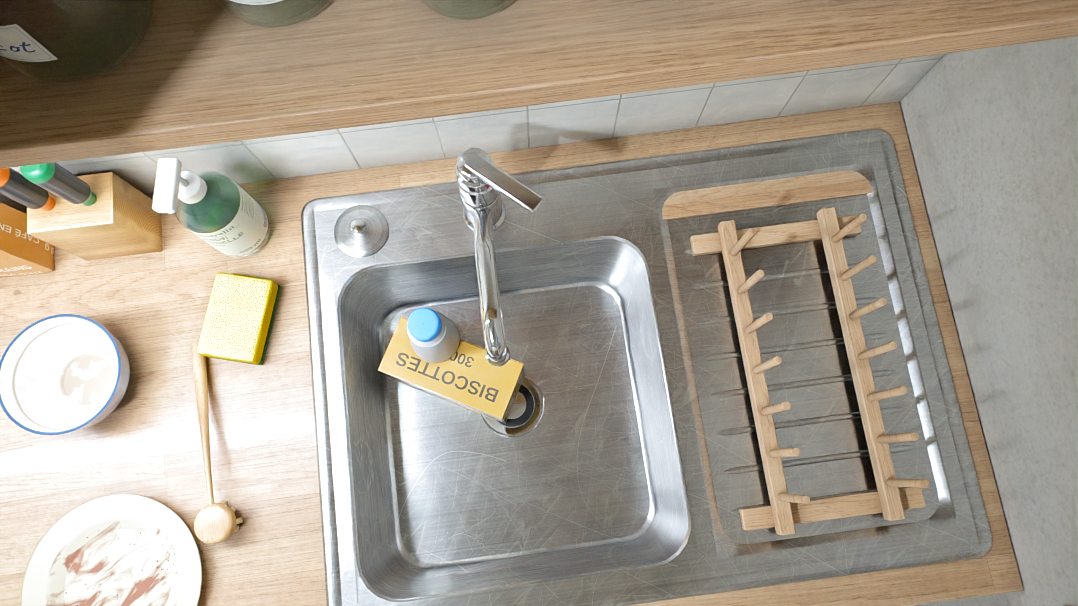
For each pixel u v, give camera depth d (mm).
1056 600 838
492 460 1086
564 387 1108
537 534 1065
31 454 923
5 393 878
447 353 973
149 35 409
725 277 972
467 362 996
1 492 914
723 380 944
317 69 405
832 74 915
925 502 913
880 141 1003
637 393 1103
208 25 410
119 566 891
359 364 1009
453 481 1080
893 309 962
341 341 951
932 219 979
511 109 892
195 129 400
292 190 993
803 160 998
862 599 886
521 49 407
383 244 971
